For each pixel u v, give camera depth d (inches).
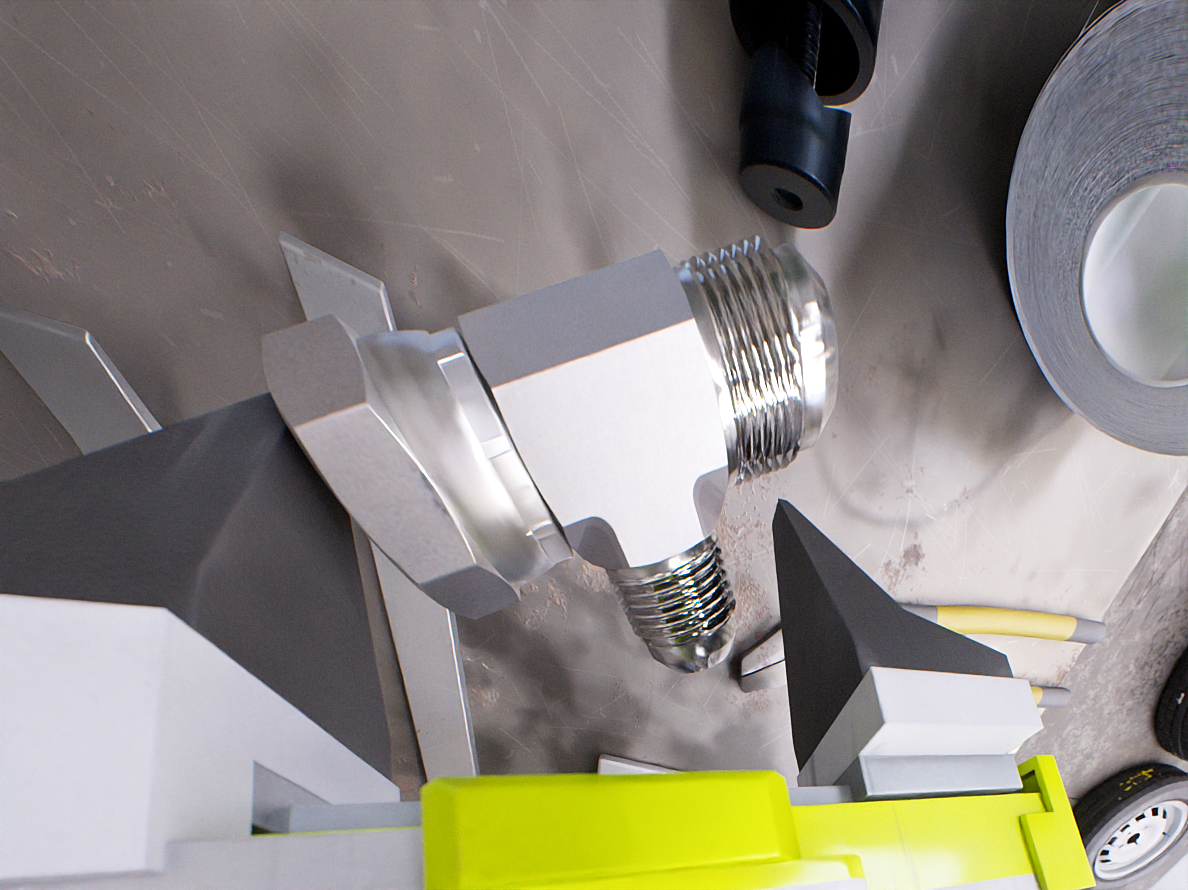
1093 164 4.87
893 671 2.78
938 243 6.37
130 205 4.86
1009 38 5.43
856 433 7.54
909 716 2.73
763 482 7.69
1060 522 9.23
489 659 8.48
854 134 5.62
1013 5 5.29
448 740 9.01
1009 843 3.36
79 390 5.25
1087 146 4.77
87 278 5.08
